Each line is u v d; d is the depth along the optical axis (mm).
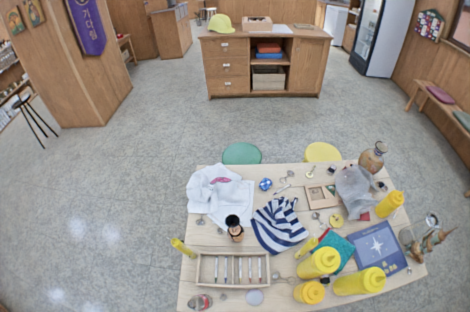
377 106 2062
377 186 753
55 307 617
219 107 2096
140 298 801
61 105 1704
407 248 524
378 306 692
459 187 1136
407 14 1841
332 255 365
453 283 615
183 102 2201
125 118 2036
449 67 1446
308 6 1964
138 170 1499
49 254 879
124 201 1282
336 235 594
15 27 961
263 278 530
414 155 1478
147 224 1161
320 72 1931
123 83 2313
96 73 1756
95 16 1537
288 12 2034
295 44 1727
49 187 1317
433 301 592
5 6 795
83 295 738
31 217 1063
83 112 1793
